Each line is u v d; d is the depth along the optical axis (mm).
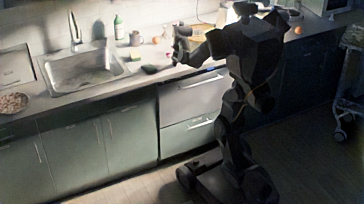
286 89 3549
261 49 2269
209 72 3032
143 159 3238
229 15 3113
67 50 3037
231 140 2955
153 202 3165
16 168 2731
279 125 3816
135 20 3205
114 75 3089
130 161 3186
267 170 3411
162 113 3049
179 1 3285
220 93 3203
